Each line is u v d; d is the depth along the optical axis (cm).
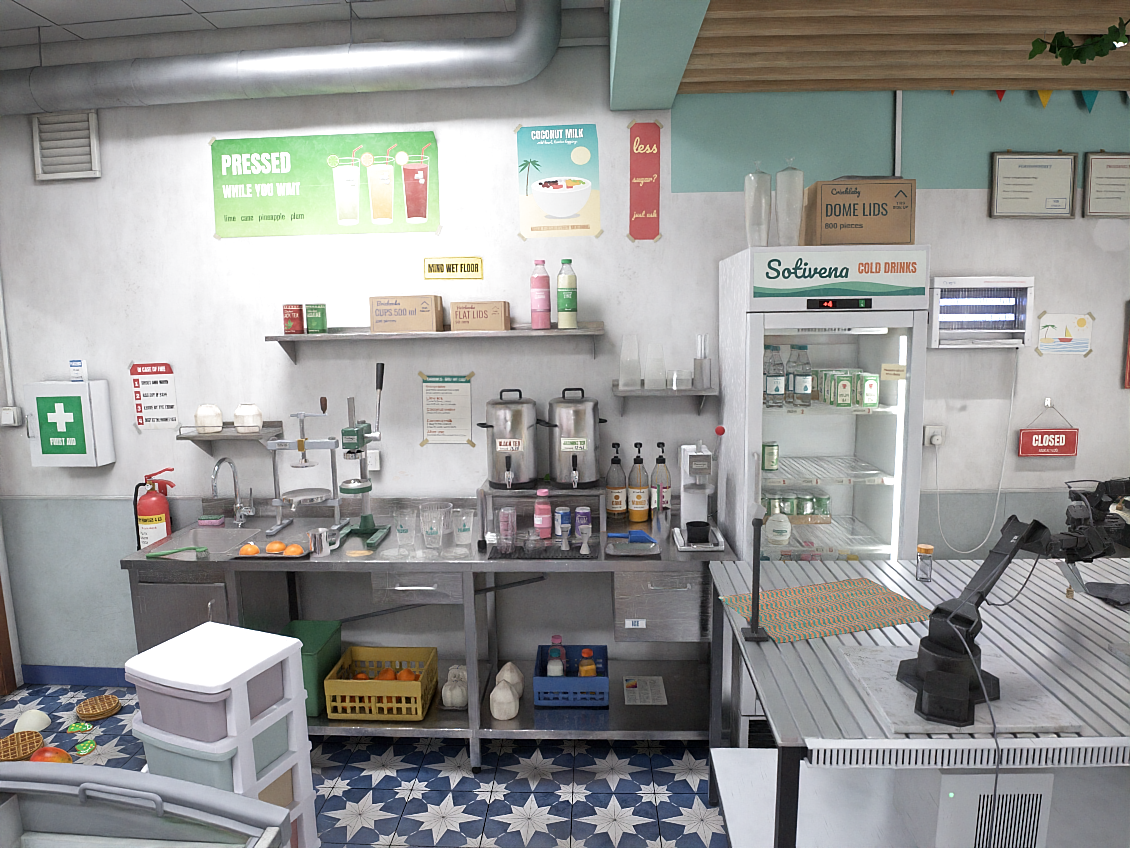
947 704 139.8
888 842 201.3
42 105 291.2
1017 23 222.5
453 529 305.5
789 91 289.3
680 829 243.3
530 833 243.1
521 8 275.5
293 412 324.8
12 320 325.7
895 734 140.0
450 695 287.3
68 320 324.4
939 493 315.0
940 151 296.8
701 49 243.3
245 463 329.1
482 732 274.0
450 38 300.5
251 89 285.9
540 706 290.3
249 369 323.2
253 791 186.9
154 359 324.8
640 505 309.4
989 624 189.4
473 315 296.2
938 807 186.1
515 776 275.2
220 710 180.3
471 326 296.9
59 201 317.4
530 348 316.0
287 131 308.7
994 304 293.6
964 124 294.9
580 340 314.5
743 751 248.9
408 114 305.4
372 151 308.0
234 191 313.1
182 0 278.5
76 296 322.7
